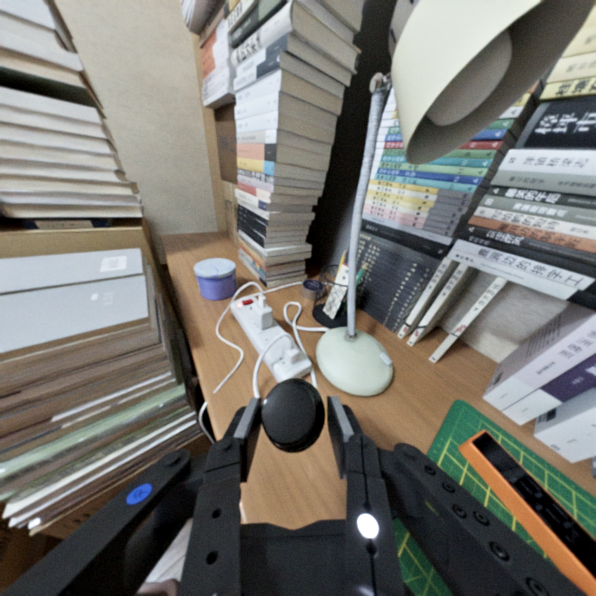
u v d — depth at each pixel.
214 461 0.071
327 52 0.300
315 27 0.278
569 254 0.228
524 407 0.297
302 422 0.098
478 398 0.338
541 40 0.144
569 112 0.208
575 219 0.222
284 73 0.294
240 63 0.380
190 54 1.317
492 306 0.413
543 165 0.230
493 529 0.051
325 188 0.636
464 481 0.234
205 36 0.479
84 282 0.317
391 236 0.402
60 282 0.304
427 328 0.425
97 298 0.288
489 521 0.053
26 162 0.395
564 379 0.257
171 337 0.480
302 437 0.095
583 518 0.220
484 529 0.051
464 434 0.280
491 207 0.274
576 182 0.214
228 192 0.714
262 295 0.337
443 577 0.057
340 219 0.607
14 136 0.373
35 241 0.445
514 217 0.258
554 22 0.134
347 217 0.584
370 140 0.229
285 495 0.205
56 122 0.394
